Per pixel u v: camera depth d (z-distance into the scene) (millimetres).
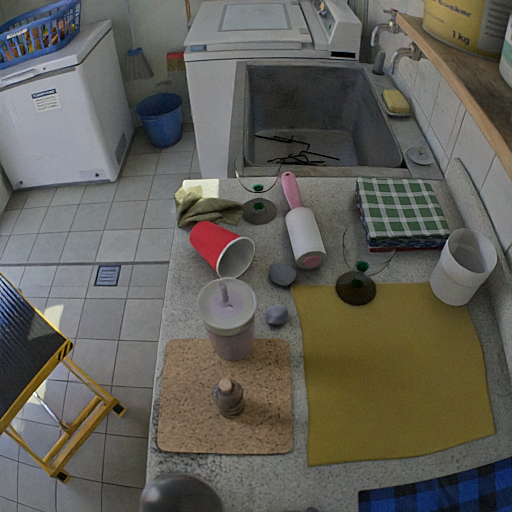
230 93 1386
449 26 402
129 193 2124
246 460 508
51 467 1139
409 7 903
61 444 1175
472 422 515
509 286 578
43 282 1786
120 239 1930
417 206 725
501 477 449
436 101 870
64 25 1464
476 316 626
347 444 515
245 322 493
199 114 1459
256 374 581
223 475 496
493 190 656
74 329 1635
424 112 957
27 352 886
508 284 581
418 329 618
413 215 712
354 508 458
